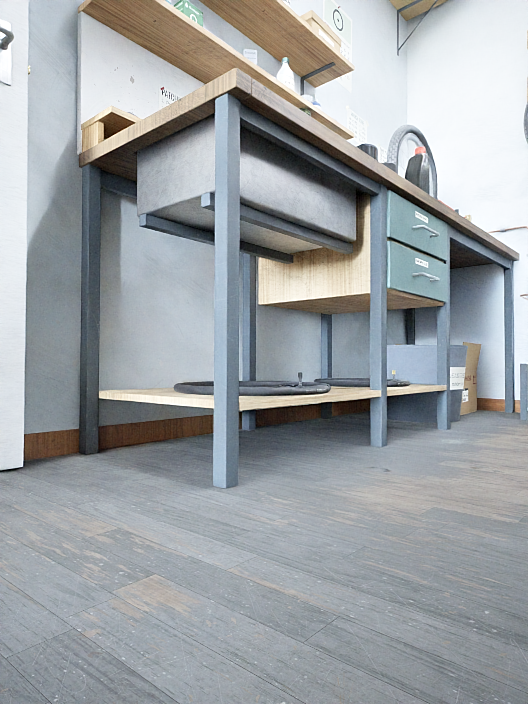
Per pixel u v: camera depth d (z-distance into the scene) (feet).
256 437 5.693
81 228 4.787
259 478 3.656
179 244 5.706
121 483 3.495
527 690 1.302
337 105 8.339
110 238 5.025
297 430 6.307
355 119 8.771
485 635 1.559
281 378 7.102
